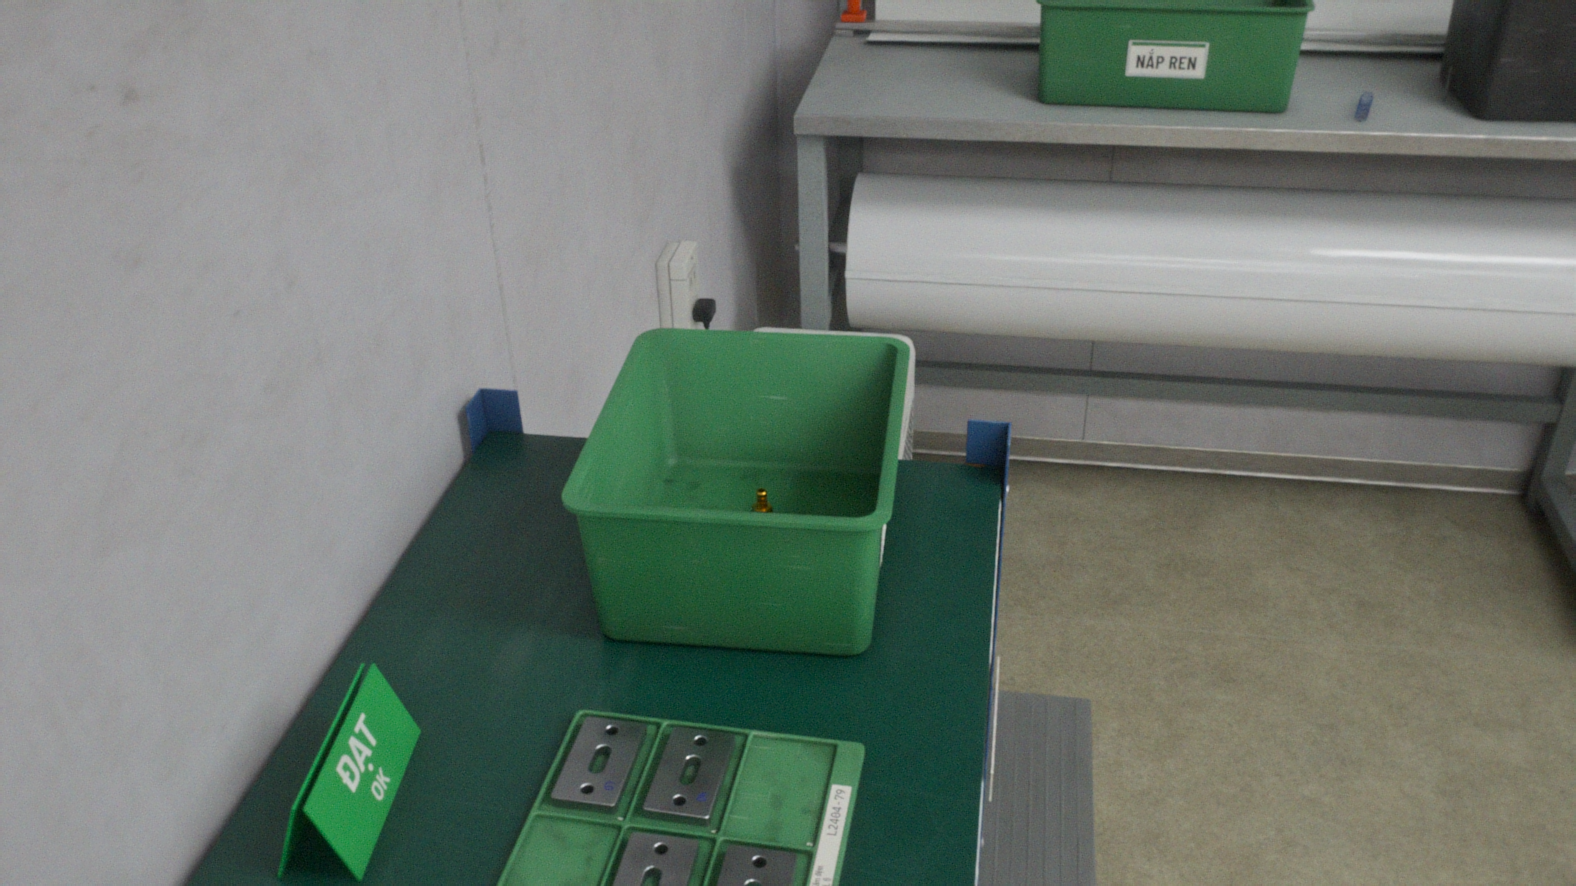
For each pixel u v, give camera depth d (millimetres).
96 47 685
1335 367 2681
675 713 895
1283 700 2268
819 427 1110
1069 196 2182
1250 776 2128
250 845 810
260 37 830
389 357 1033
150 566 757
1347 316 2109
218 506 819
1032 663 2361
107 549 719
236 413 832
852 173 2568
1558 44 1843
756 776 842
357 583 1006
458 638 965
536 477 1137
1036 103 2027
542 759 863
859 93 2087
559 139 1381
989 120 1969
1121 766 2153
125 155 712
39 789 680
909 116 1992
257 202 839
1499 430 2692
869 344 1069
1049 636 2420
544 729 886
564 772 838
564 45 1377
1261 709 2252
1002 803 1763
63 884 702
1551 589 2494
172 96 748
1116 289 2147
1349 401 2643
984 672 921
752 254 2445
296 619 921
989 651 939
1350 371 2680
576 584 1014
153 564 760
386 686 864
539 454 1167
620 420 1004
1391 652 2361
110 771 734
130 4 708
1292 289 2103
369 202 984
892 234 2191
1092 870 1669
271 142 850
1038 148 2555
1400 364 2655
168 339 759
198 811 820
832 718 888
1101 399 2803
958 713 889
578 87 1429
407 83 1032
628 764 843
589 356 1529
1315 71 2120
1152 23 1925
